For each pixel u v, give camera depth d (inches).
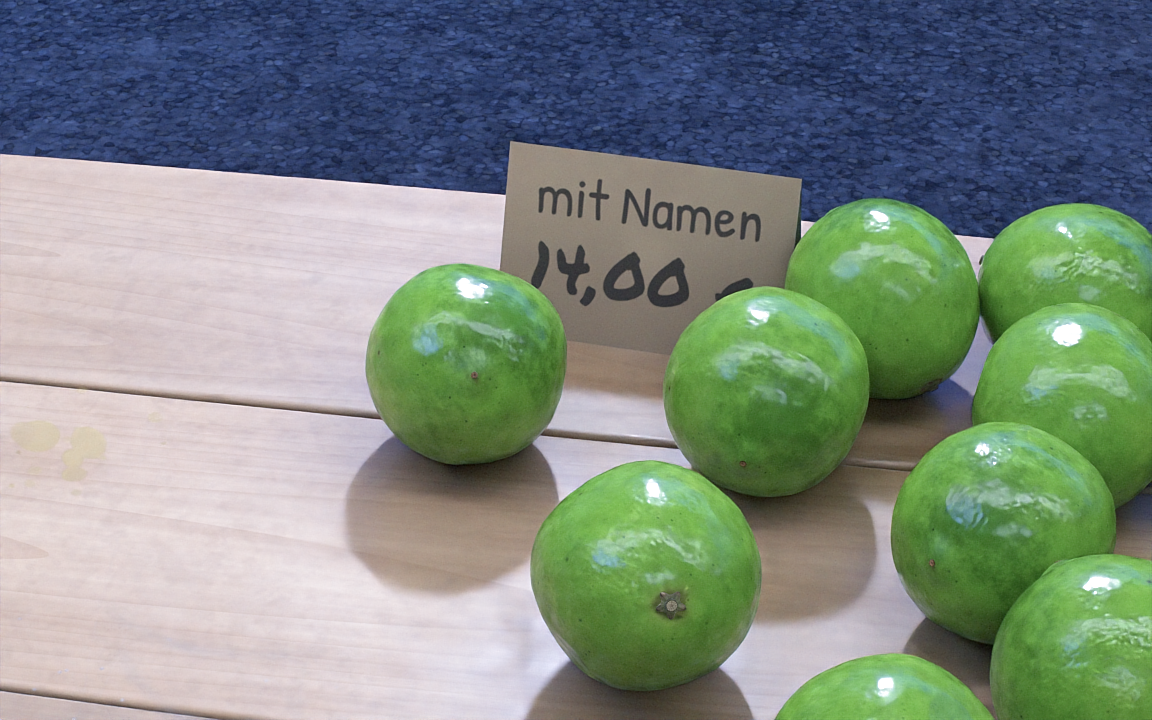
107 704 24.21
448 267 26.88
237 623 25.20
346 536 26.45
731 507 23.73
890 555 26.31
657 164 28.92
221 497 27.00
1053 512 23.65
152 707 24.15
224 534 26.44
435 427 26.35
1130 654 21.89
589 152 29.07
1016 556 23.59
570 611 23.25
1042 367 25.78
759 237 28.87
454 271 26.71
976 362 29.44
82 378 28.88
